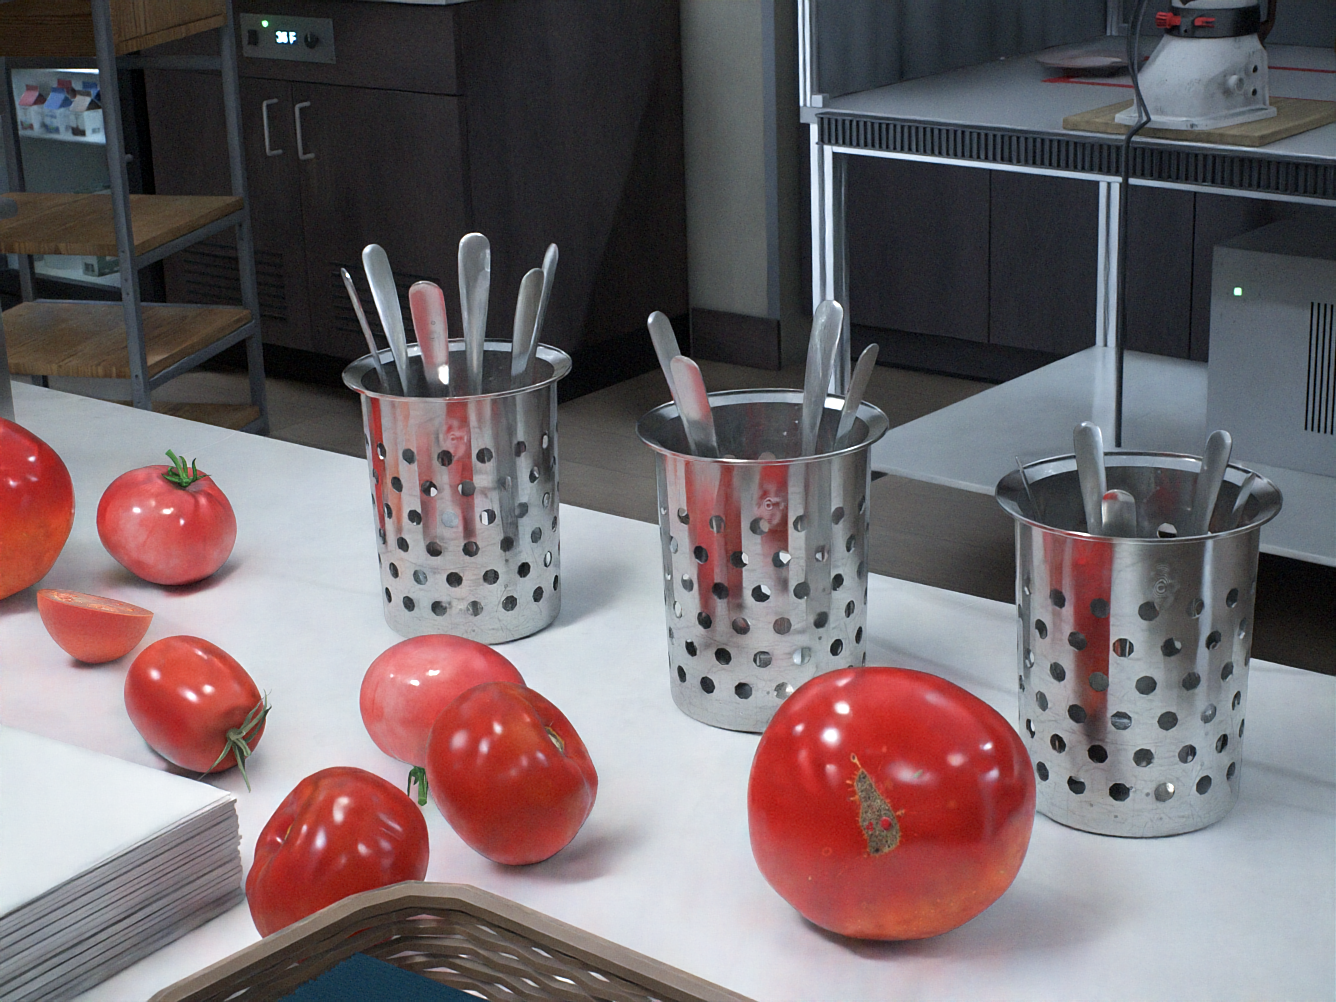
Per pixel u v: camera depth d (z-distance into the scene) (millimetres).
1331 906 906
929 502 4079
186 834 909
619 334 4858
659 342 1096
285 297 4810
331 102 4574
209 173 4854
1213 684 947
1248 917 900
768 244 4860
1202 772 959
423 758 1001
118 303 4604
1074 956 877
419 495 1165
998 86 3501
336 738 1090
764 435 1130
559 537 1219
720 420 1125
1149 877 934
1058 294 4546
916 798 844
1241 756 983
